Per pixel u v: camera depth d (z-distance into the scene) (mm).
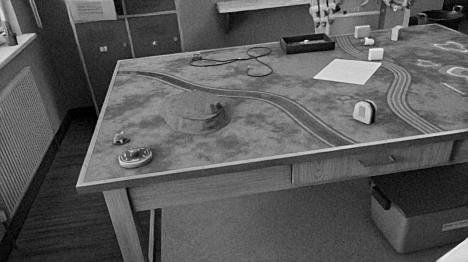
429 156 1307
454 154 1342
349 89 1572
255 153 1203
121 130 1408
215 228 1944
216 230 1931
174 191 1249
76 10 2873
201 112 1381
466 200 1597
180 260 1777
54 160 3112
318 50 2019
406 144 1213
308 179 1281
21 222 2441
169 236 1919
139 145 1302
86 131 3516
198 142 1290
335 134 1268
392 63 1790
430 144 1282
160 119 1462
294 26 3641
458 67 1681
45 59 3295
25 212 2516
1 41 2655
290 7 3548
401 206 1595
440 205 1583
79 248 2230
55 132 3284
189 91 1560
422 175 1765
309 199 2084
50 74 3364
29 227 2423
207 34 3562
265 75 1771
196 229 1948
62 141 3383
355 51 1978
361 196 2073
